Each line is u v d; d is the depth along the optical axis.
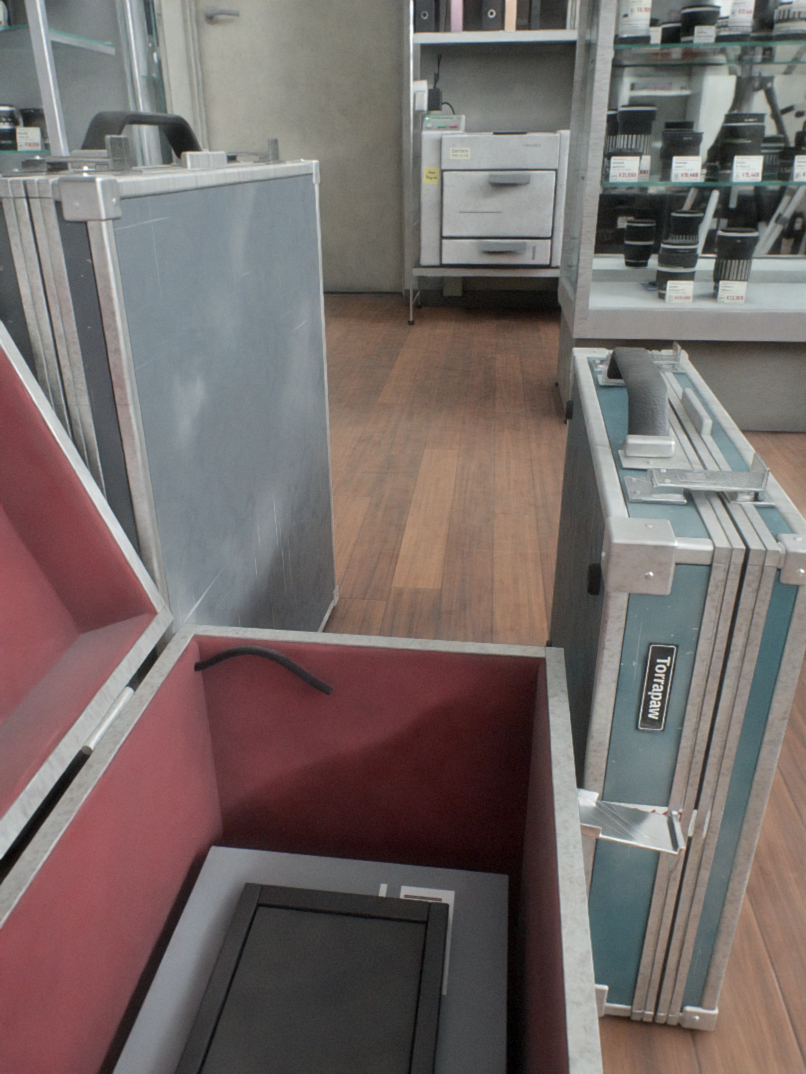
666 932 0.509
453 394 1.950
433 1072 0.386
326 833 0.574
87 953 0.391
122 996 0.432
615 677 0.435
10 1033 0.329
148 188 0.482
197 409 0.576
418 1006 0.416
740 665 0.422
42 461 0.475
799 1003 0.566
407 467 1.512
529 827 0.501
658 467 0.487
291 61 2.941
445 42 2.343
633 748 0.454
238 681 0.526
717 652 0.419
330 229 3.176
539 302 2.958
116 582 0.505
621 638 0.425
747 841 0.470
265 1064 0.392
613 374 0.648
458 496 1.386
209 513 0.610
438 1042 0.411
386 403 1.887
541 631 1.000
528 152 2.422
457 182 2.476
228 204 0.608
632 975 0.532
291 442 0.810
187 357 0.553
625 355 0.587
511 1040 0.524
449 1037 0.413
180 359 0.543
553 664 0.485
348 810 0.562
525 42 2.548
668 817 0.434
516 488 1.416
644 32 1.442
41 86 1.543
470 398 1.919
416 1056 0.392
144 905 0.455
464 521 1.294
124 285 0.463
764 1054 0.535
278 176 0.716
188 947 0.461
